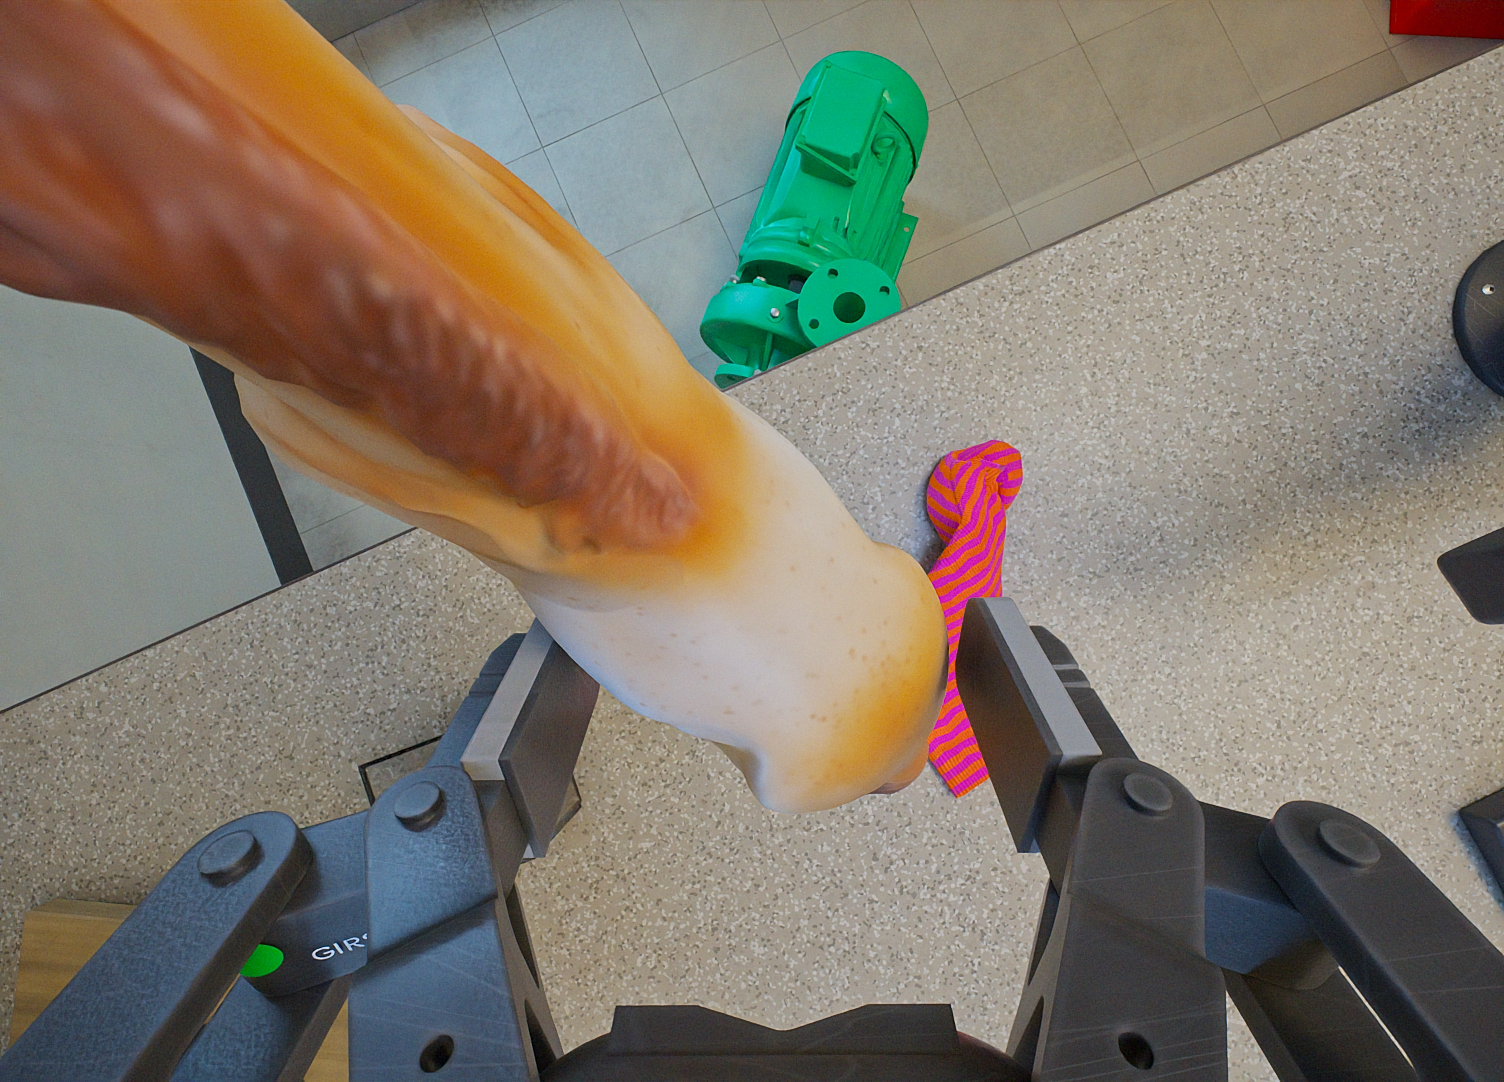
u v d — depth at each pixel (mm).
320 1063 378
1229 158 1356
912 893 388
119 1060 52
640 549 64
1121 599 394
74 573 915
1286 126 1356
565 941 394
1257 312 401
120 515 1018
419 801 71
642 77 1414
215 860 66
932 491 388
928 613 99
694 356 1374
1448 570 270
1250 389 398
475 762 79
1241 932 69
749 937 390
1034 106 1378
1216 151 1358
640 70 1415
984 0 1396
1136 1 1383
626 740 400
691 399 68
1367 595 389
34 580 863
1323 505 393
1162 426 399
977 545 366
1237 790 385
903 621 94
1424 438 393
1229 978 74
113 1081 51
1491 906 376
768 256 1083
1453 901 377
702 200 1393
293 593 413
